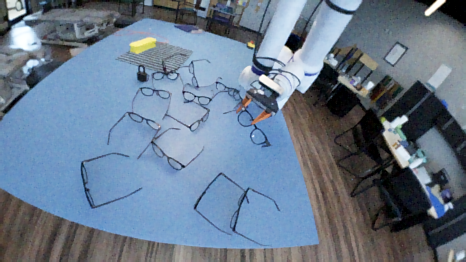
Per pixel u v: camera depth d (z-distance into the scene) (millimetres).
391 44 3323
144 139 511
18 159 311
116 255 788
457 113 1489
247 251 1037
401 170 1124
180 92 730
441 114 1814
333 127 2710
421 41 2280
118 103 576
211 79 891
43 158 351
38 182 308
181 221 386
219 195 464
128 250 833
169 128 533
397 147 1402
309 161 1873
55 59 1747
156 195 409
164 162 481
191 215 403
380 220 1560
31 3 2348
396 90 3213
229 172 526
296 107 2709
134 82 685
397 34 3047
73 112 484
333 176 1830
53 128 419
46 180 321
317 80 2793
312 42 544
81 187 352
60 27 1867
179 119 616
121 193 382
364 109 4345
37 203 277
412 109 2495
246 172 546
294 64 545
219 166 530
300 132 2226
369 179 2051
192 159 475
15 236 547
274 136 721
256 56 609
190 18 5013
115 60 762
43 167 337
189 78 832
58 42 1913
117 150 455
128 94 624
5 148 304
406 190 1066
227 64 1101
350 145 2506
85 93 557
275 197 512
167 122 588
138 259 818
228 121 693
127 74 709
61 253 654
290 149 696
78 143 423
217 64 1052
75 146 414
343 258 1133
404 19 2673
